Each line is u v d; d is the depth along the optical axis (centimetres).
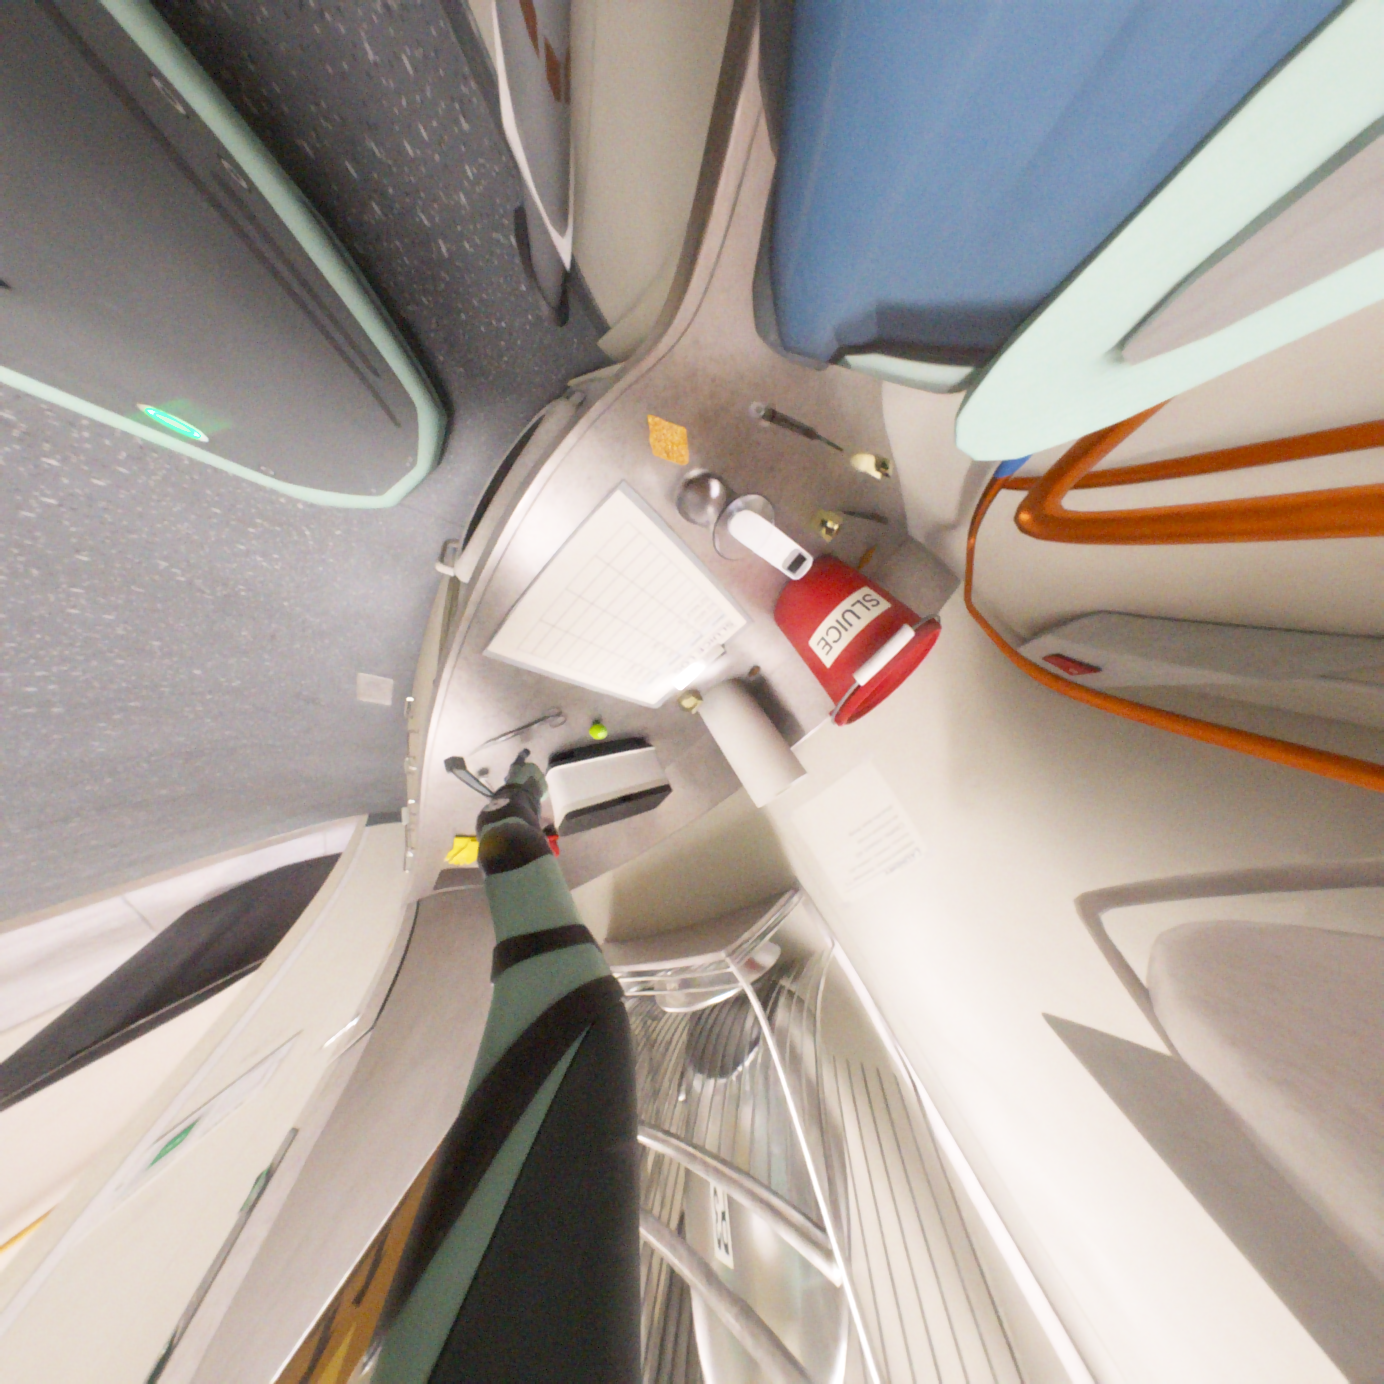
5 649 63.8
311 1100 78.4
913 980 36.4
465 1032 80.6
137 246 33.9
